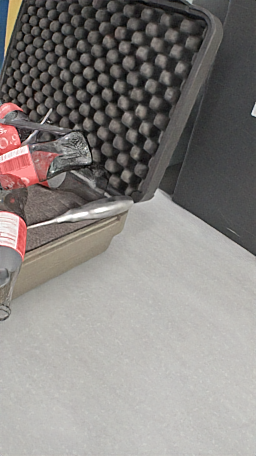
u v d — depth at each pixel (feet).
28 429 1.085
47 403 1.189
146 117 1.768
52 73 2.104
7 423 1.080
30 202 1.715
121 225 1.800
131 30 1.703
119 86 1.791
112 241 2.055
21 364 1.293
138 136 1.824
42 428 1.103
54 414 1.161
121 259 1.948
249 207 2.176
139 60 1.723
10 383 1.213
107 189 1.928
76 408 1.203
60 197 1.813
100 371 1.361
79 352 1.411
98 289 1.727
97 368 1.369
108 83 1.875
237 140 2.057
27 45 2.274
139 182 1.912
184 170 2.413
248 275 2.101
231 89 1.947
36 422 1.116
